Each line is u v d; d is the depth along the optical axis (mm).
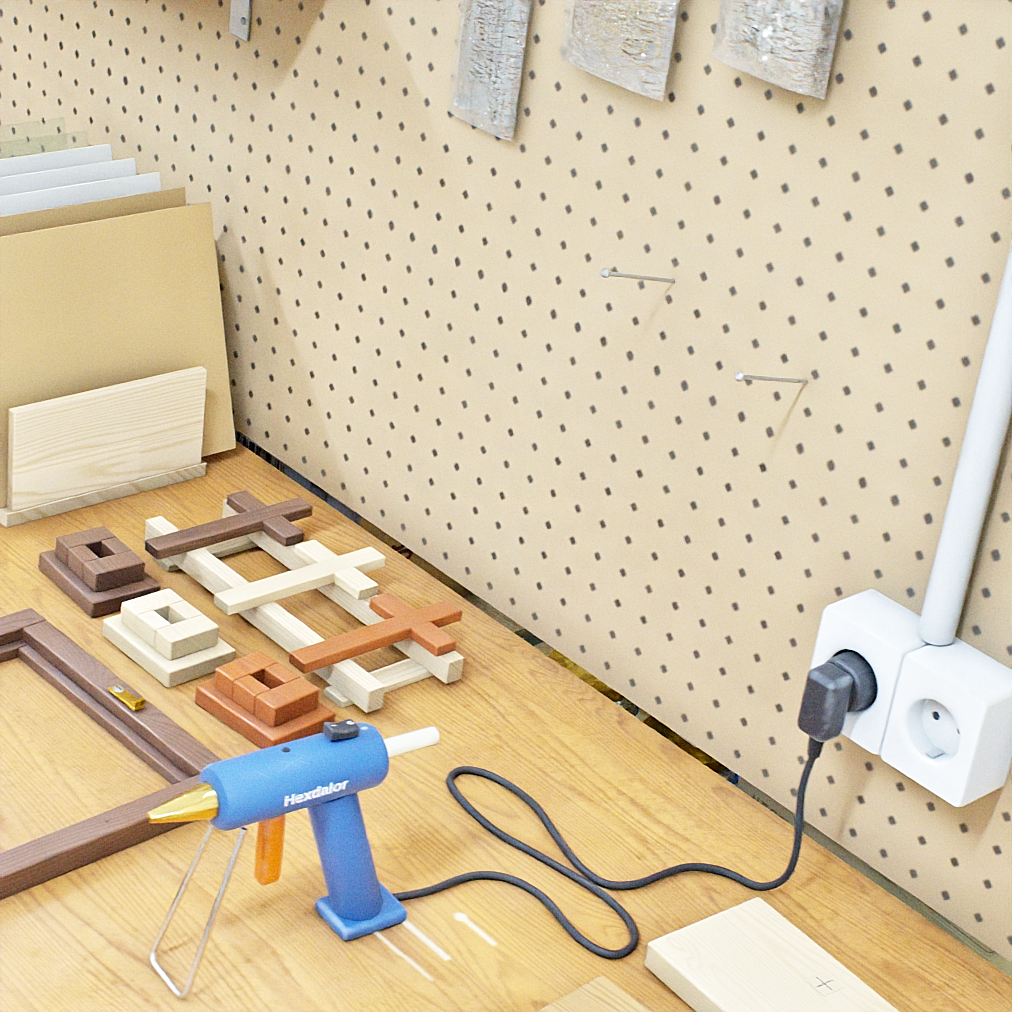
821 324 1324
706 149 1361
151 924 1266
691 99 1361
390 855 1352
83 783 1378
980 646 1289
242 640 1550
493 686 1537
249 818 1178
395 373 1651
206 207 1728
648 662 1512
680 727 1502
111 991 1212
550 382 1521
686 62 1357
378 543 1698
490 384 1570
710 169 1363
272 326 1758
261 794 1178
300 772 1192
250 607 1542
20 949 1234
